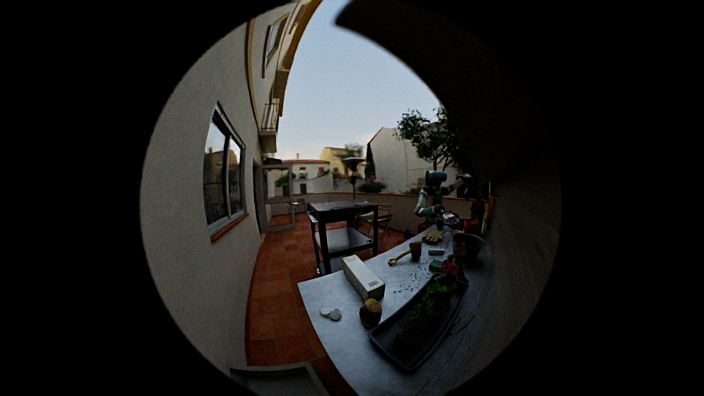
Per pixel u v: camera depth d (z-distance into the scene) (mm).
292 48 2105
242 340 296
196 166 372
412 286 364
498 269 180
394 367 91
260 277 1342
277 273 1523
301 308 965
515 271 70
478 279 263
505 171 202
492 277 208
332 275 476
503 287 93
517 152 65
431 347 102
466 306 185
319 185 9087
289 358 358
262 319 678
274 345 438
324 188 8169
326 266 999
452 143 2778
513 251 111
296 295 1150
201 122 288
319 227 942
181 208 238
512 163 116
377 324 215
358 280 356
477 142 110
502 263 163
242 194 1613
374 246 1206
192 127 213
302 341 566
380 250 2293
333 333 207
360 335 201
